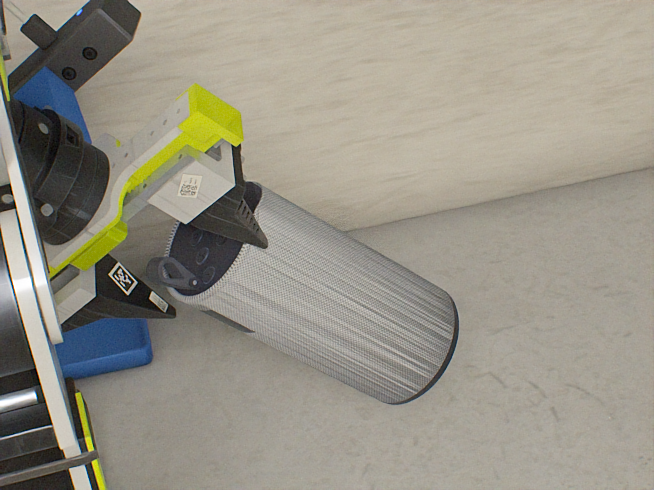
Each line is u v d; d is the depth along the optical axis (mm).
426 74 1242
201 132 843
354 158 1272
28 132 832
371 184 1289
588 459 1083
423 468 1094
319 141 1257
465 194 1312
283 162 1262
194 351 1214
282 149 1255
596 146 1311
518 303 1216
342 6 1195
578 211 1295
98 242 862
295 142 1254
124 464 1128
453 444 1109
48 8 1150
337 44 1212
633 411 1114
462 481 1081
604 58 1264
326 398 1159
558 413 1121
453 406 1138
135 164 856
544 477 1075
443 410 1136
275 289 945
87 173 854
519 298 1220
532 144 1297
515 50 1245
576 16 1238
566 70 1264
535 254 1259
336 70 1225
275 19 1190
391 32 1215
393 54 1226
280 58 1209
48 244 881
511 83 1261
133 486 1110
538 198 1314
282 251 942
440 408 1138
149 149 850
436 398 1146
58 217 851
